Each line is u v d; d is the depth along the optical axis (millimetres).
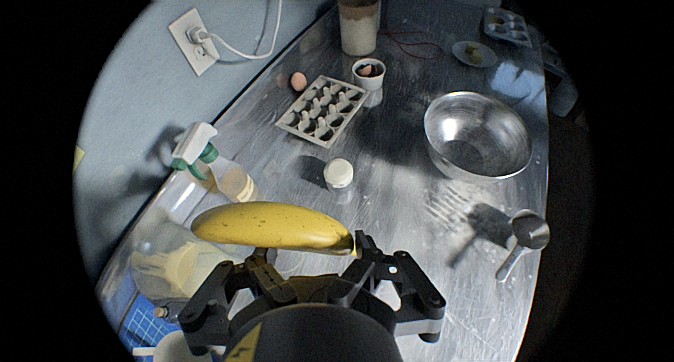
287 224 165
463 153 526
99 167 333
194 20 380
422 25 804
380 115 603
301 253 454
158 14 317
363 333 72
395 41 761
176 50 382
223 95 527
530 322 1053
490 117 496
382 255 160
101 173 340
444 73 665
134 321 405
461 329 367
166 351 377
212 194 535
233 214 165
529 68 661
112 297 379
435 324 108
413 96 627
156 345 383
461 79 648
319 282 132
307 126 587
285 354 60
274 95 629
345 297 108
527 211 402
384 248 445
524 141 428
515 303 374
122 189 388
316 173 537
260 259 157
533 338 1009
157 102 392
